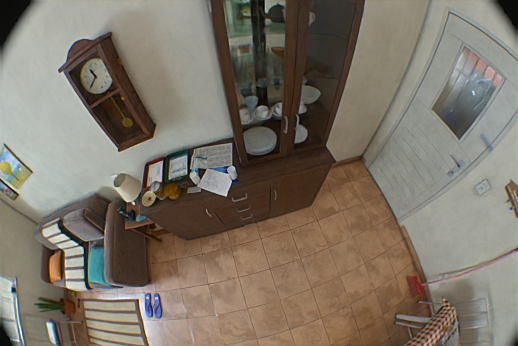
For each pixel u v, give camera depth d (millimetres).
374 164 1912
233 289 1434
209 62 738
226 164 1107
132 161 1091
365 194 1893
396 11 525
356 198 1872
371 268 1452
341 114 1354
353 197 1881
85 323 965
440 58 606
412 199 1398
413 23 575
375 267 1451
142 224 1186
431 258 1157
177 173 1082
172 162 1135
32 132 395
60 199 975
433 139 996
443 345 382
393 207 1720
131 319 1167
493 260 410
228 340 1169
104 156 930
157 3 373
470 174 684
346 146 1819
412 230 1442
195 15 498
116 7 282
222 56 494
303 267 1523
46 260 878
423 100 963
